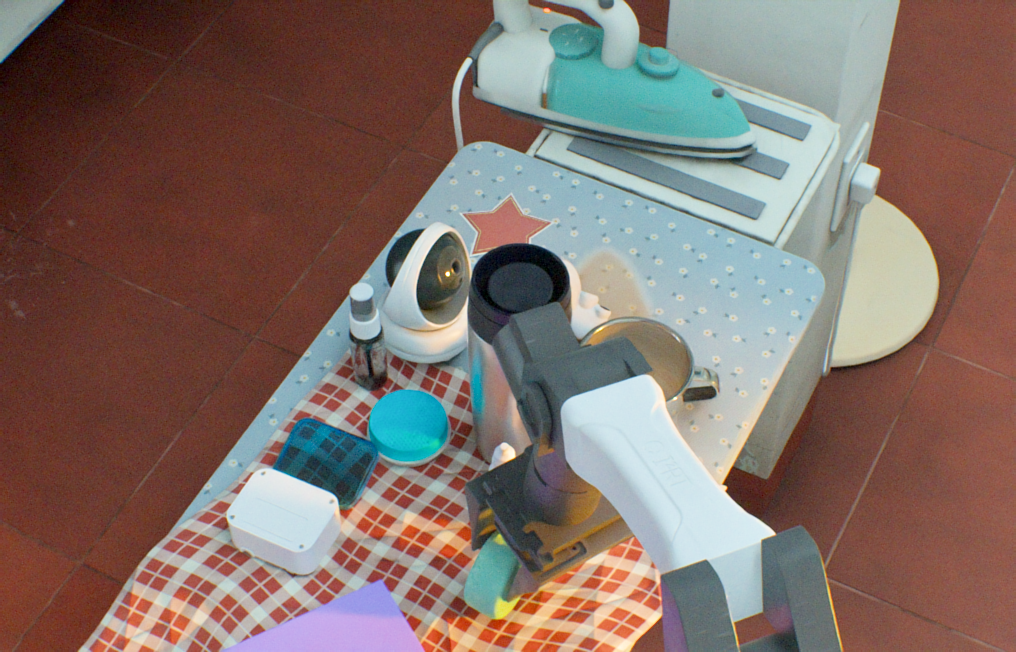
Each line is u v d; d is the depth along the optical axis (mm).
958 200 2928
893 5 2001
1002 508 2547
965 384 2688
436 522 1503
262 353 2716
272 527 1453
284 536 1447
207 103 3056
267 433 1560
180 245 2852
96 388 2671
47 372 2689
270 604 1451
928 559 2493
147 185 2935
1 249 2846
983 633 2418
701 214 1740
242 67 3114
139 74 3102
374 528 1499
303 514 1461
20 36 2875
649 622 1443
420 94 3072
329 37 3163
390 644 1418
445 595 1459
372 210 2902
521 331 1281
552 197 1739
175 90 3077
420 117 3037
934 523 2531
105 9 3211
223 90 3077
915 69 3125
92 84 3086
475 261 1687
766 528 1056
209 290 2794
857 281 2759
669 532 1065
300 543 1443
